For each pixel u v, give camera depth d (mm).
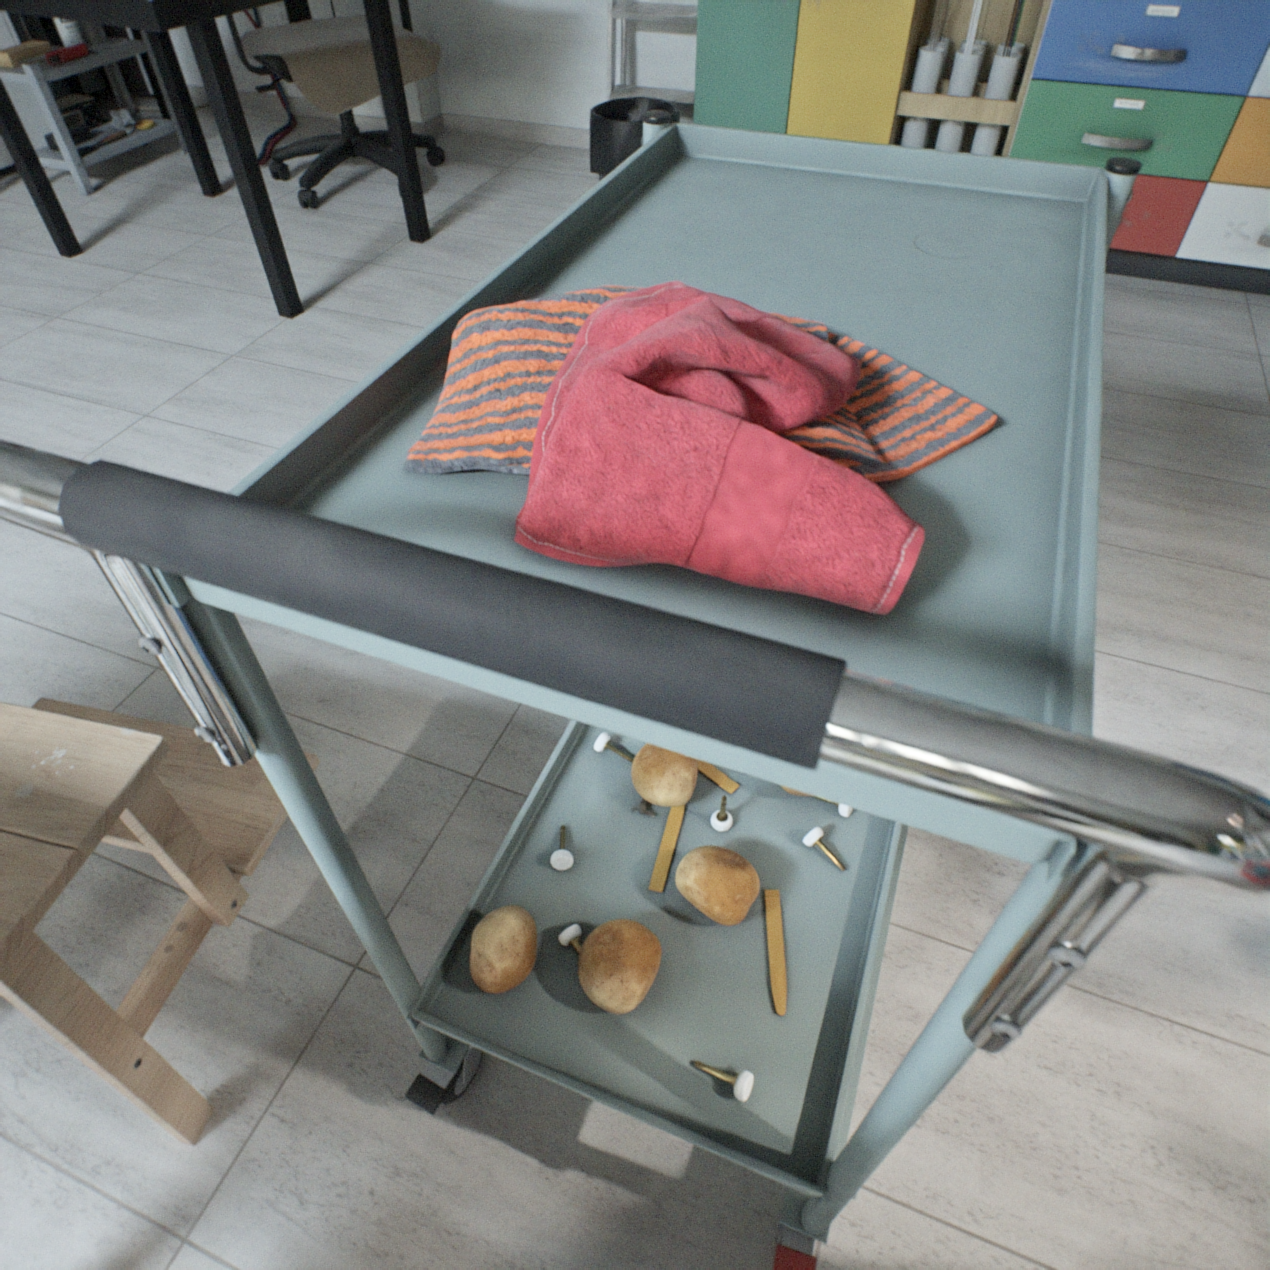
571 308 487
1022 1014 333
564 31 3076
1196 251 2301
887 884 864
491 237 2719
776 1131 733
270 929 1115
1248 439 1877
